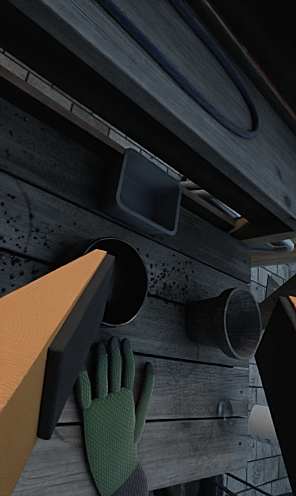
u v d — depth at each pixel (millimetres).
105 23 252
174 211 587
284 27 359
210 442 643
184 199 759
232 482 2117
